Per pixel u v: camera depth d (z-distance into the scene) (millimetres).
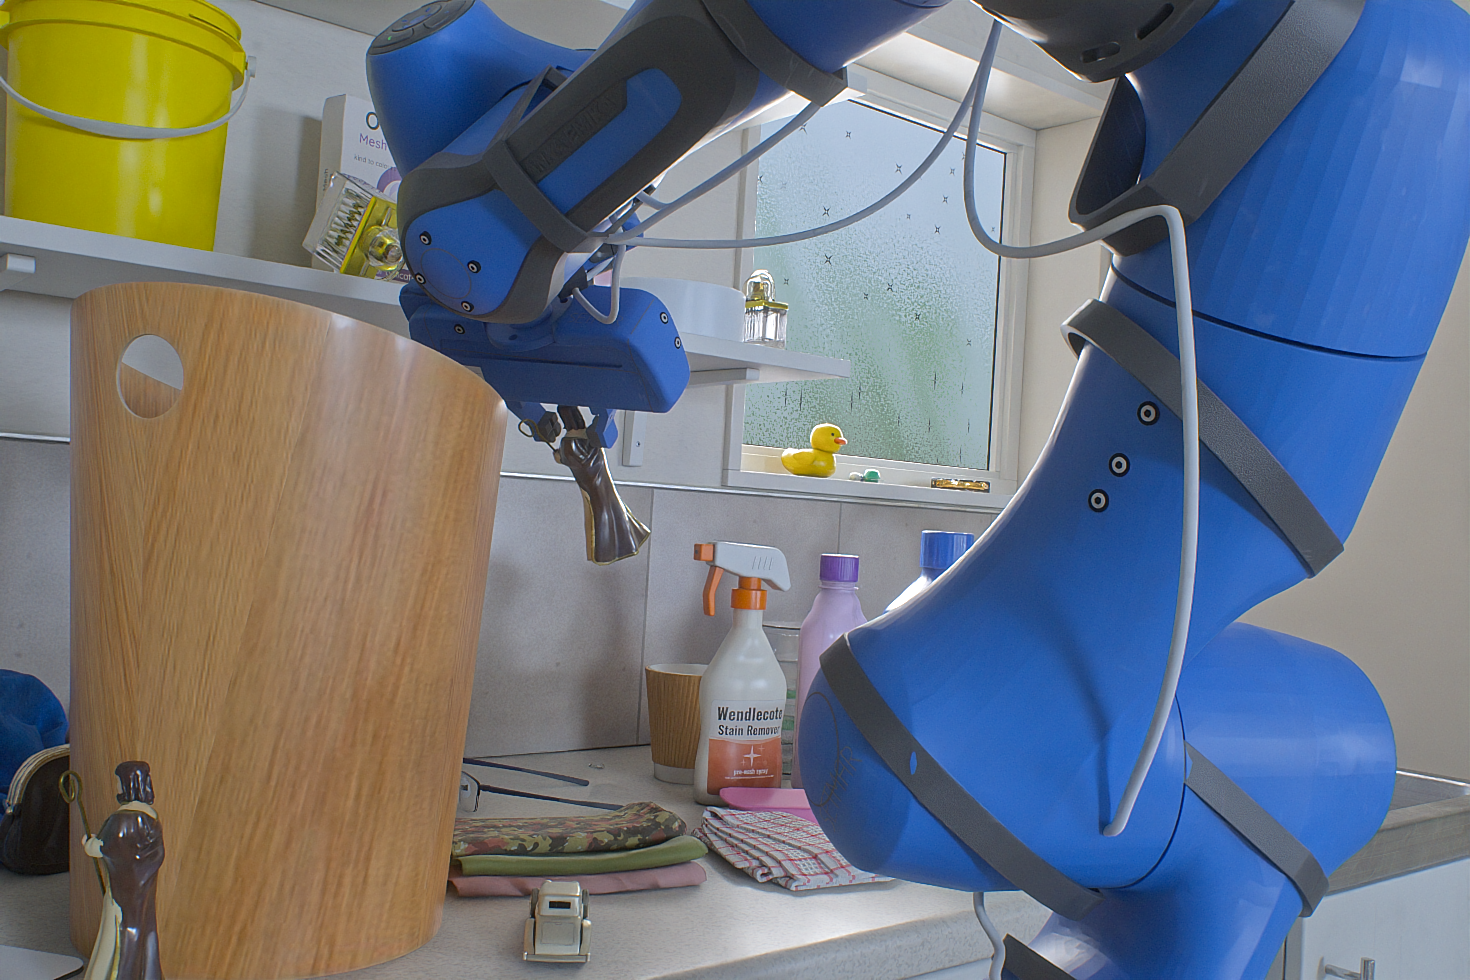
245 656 723
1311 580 1851
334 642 739
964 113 679
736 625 1275
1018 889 520
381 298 1082
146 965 670
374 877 765
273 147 1278
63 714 1065
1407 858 1388
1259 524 454
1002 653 483
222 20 1067
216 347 716
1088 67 442
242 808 727
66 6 998
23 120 1010
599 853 987
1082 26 430
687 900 941
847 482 1755
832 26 586
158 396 902
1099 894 537
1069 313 2137
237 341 716
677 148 620
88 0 998
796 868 996
